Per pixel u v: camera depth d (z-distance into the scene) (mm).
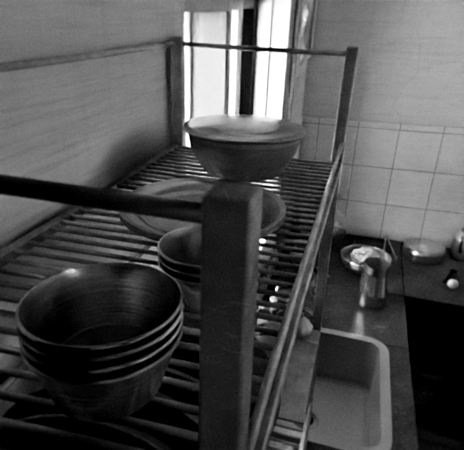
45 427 302
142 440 403
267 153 680
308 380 843
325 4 2427
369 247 2498
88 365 273
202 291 178
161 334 293
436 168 2575
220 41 1372
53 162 578
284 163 717
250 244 167
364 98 2538
